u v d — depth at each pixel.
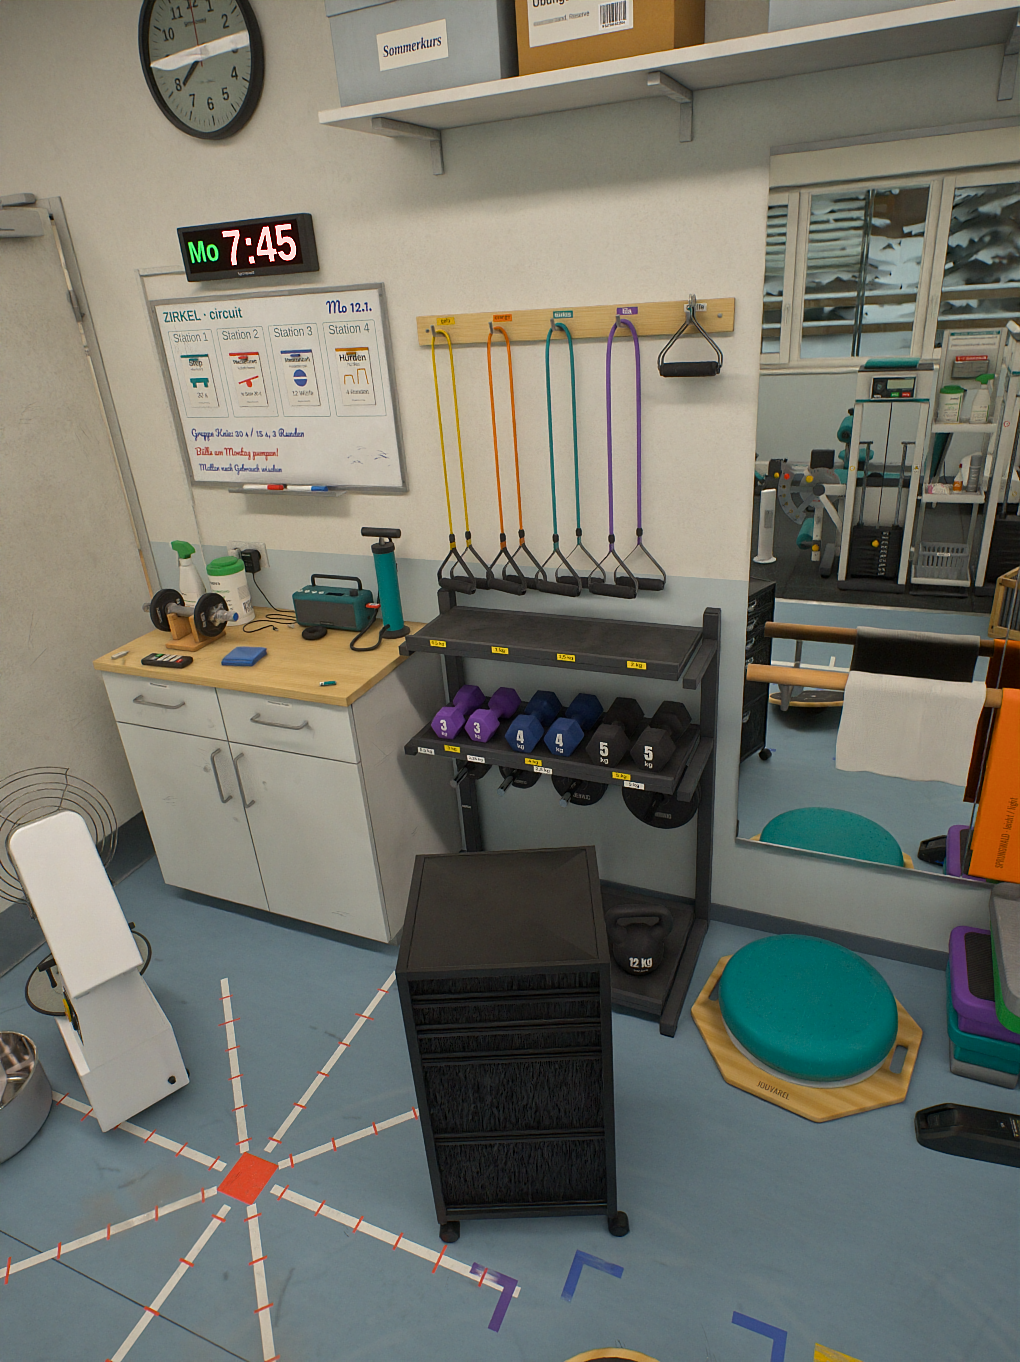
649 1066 2.167
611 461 2.064
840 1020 2.076
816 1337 1.602
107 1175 2.002
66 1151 2.066
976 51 1.560
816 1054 2.010
